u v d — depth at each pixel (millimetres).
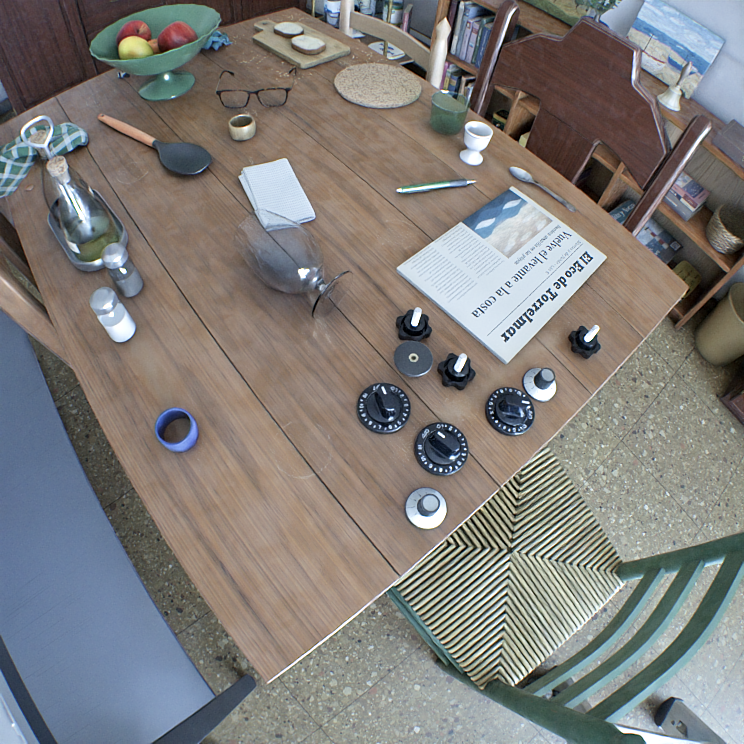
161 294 610
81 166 721
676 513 1301
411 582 770
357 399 566
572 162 854
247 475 513
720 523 1293
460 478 533
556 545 803
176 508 488
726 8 989
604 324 653
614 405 1453
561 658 1095
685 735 843
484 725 1008
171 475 504
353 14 1000
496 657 715
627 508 1299
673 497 1324
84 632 827
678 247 1608
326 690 1026
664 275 715
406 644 1094
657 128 681
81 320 581
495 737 994
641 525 1277
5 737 221
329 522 499
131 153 741
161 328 586
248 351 582
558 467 876
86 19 1645
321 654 1066
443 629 737
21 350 1105
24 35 1483
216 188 708
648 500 1315
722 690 1048
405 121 829
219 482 506
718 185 1368
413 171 761
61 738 712
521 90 839
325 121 809
